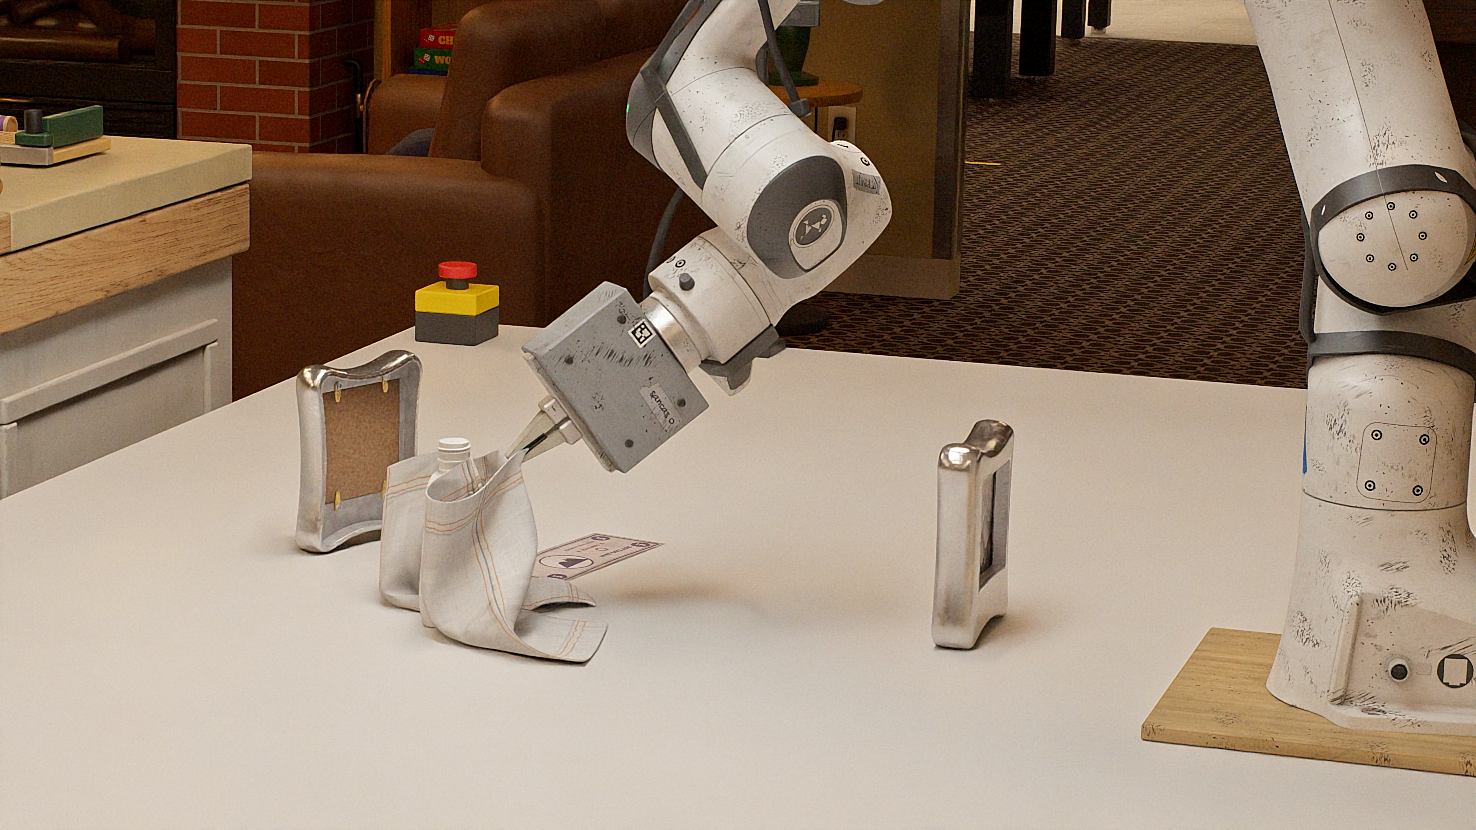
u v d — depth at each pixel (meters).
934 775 2.249
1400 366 2.338
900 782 2.233
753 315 2.581
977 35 12.706
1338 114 2.280
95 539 2.809
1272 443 3.290
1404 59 2.285
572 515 2.932
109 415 3.546
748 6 2.518
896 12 8.534
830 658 2.516
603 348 2.565
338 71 8.707
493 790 2.196
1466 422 2.351
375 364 2.804
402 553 2.611
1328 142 2.279
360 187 6.224
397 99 7.549
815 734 2.331
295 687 2.409
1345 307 2.385
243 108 8.596
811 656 2.520
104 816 2.126
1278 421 3.392
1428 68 2.293
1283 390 3.547
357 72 8.722
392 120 7.552
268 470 3.070
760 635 2.573
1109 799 2.209
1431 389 2.331
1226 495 3.069
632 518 2.927
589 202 6.313
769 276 2.575
